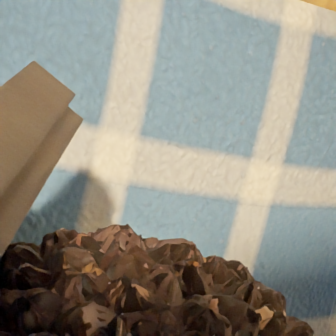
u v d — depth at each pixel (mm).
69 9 133
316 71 160
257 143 158
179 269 75
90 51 136
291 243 170
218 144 154
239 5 147
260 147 159
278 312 75
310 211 170
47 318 70
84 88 138
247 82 153
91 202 145
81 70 137
